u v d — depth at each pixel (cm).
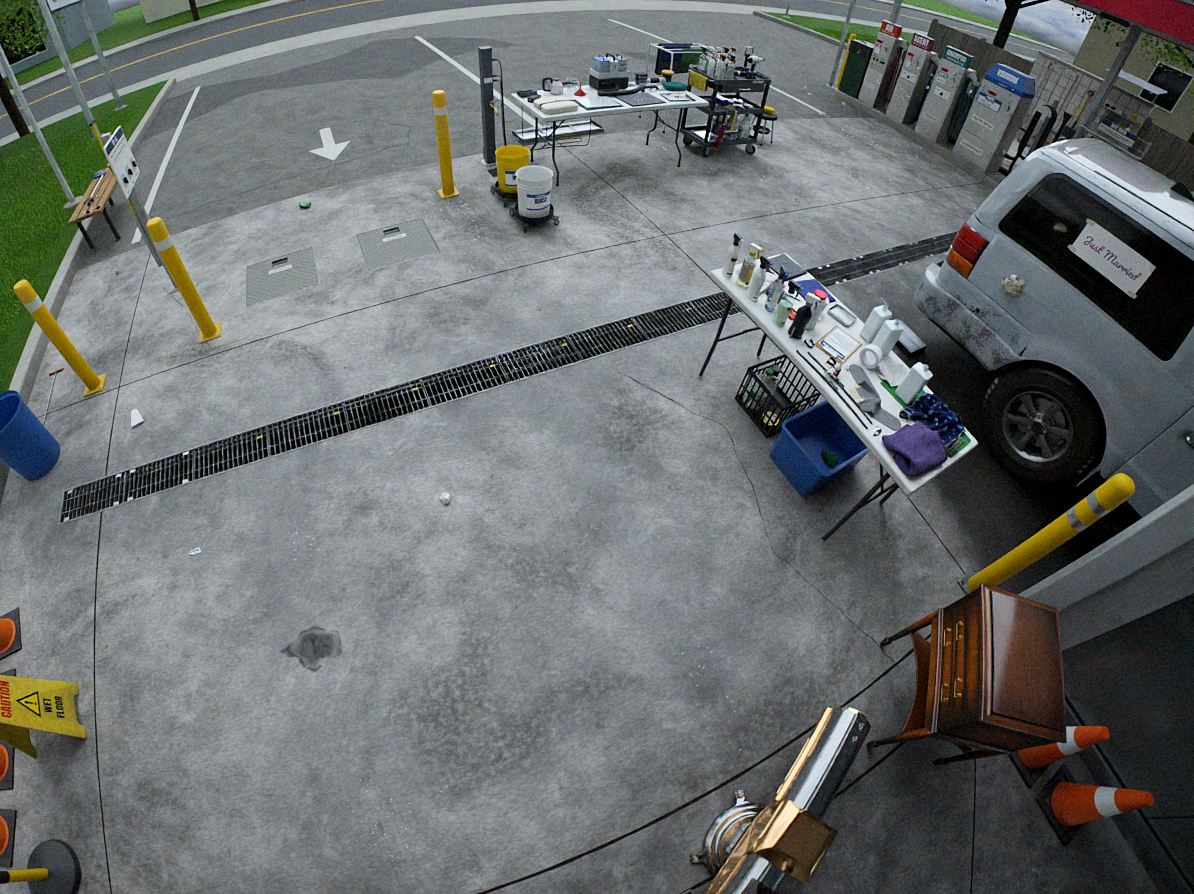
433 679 208.2
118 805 162.0
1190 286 133.6
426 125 595.9
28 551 242.1
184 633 218.2
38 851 138.5
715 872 146.6
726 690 198.1
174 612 224.9
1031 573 210.8
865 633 206.5
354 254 413.3
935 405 195.6
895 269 393.9
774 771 173.1
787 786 149.1
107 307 391.4
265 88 787.1
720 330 285.1
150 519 259.3
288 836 162.7
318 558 246.0
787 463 260.8
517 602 230.4
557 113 419.6
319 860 157.3
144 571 238.6
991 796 145.8
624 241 413.2
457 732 193.4
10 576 230.6
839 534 241.4
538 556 244.9
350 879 153.1
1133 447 170.9
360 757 186.0
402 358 333.6
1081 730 128.6
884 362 220.1
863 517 246.4
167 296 393.8
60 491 270.4
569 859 158.5
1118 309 167.5
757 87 467.9
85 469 281.5
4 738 151.0
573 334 343.5
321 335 350.9
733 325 346.1
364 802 173.9
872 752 170.9
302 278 396.0
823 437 281.4
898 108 627.7
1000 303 230.2
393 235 429.4
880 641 202.8
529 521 257.2
